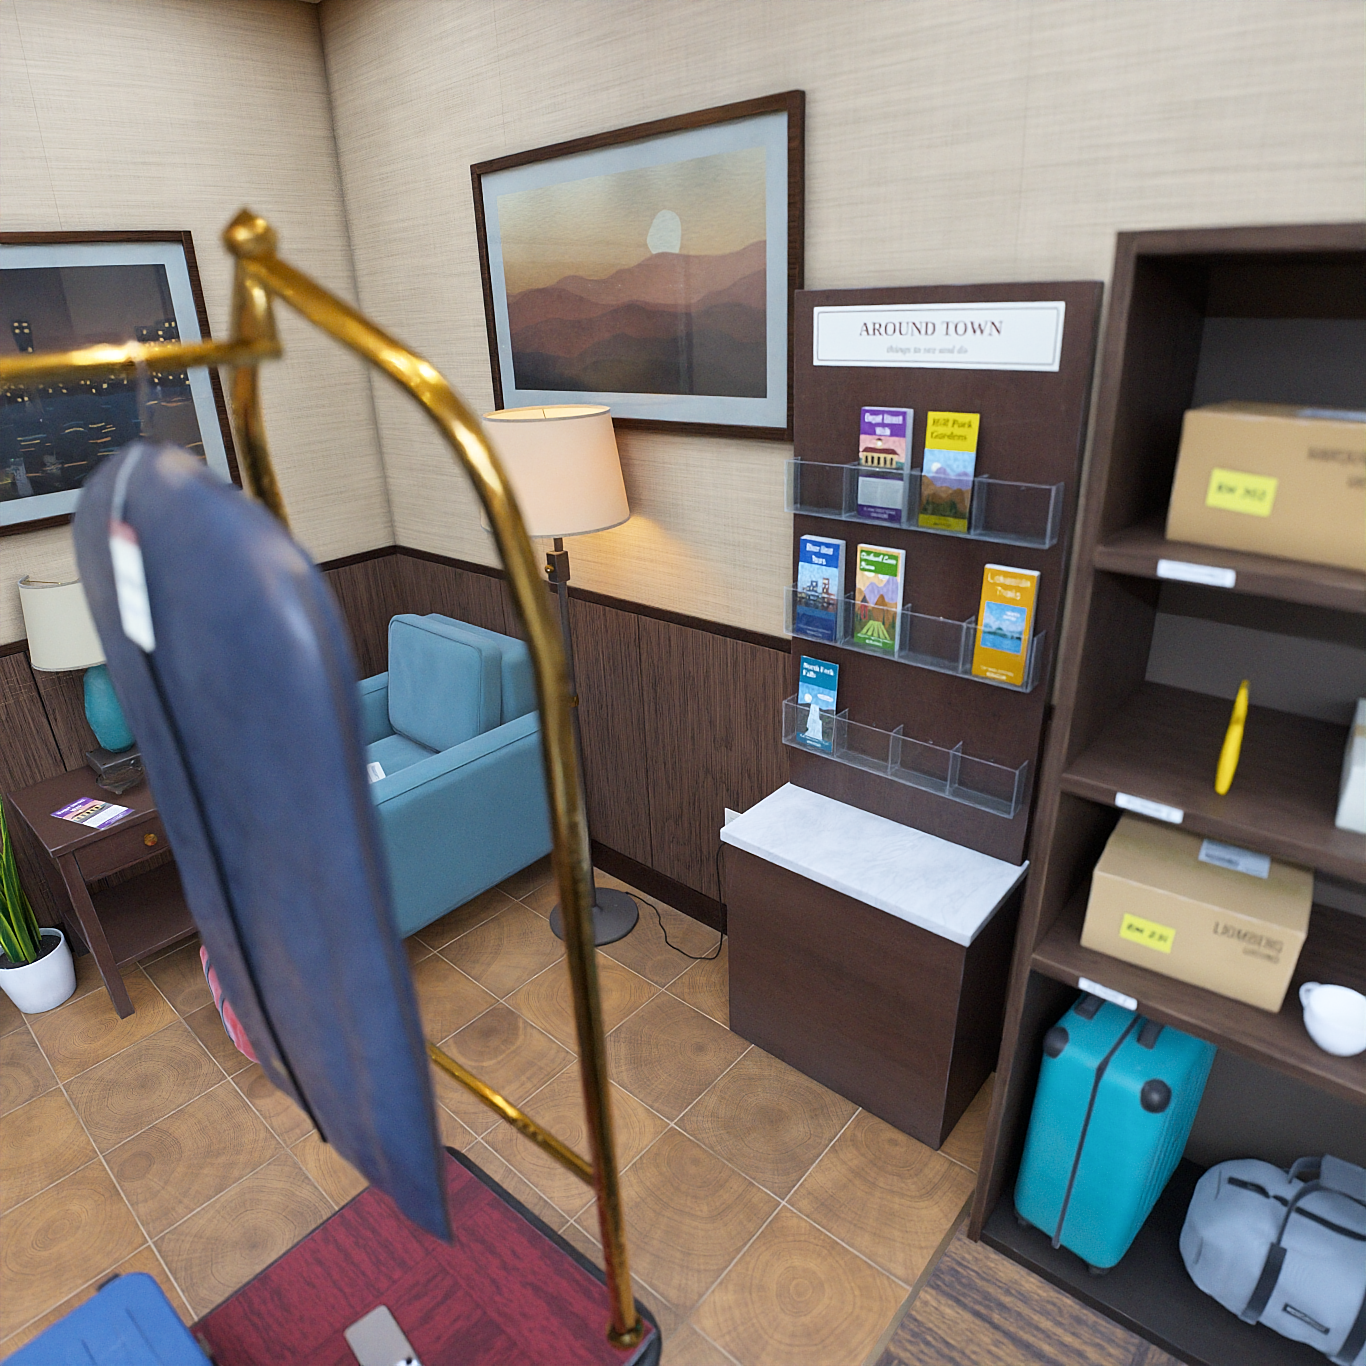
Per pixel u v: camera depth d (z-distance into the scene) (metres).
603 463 2.070
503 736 2.576
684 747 2.469
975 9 1.387
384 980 0.806
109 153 2.206
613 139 1.927
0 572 2.259
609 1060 2.188
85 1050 2.241
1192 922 1.282
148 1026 2.323
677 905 2.731
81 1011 2.377
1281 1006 1.258
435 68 2.257
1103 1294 1.554
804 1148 1.929
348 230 2.751
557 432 1.986
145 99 2.234
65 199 2.160
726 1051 2.203
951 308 1.547
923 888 1.781
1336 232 0.854
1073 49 1.316
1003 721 1.748
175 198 2.356
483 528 2.140
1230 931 1.251
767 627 2.134
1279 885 1.291
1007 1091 1.527
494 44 2.096
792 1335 1.554
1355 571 0.999
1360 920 1.423
